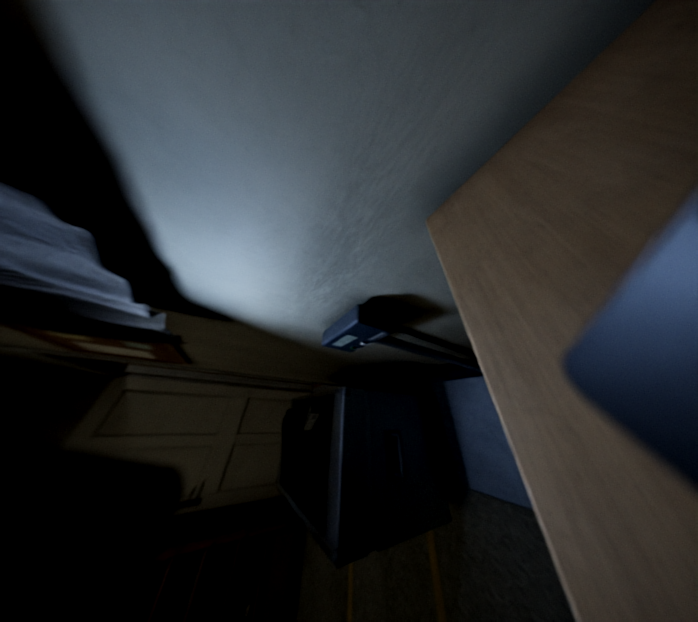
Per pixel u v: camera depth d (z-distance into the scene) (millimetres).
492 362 109
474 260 141
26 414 1386
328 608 1120
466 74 137
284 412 2182
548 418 83
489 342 114
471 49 128
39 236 176
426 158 182
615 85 101
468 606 626
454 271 154
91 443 1385
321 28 123
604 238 86
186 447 1640
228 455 1750
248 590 1280
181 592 1389
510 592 560
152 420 1606
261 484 1789
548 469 78
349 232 260
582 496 70
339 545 469
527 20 118
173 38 128
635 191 83
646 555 57
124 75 143
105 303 282
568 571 67
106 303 282
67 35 128
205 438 1721
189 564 1461
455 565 688
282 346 727
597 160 97
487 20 118
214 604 1180
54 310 287
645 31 98
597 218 90
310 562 1399
